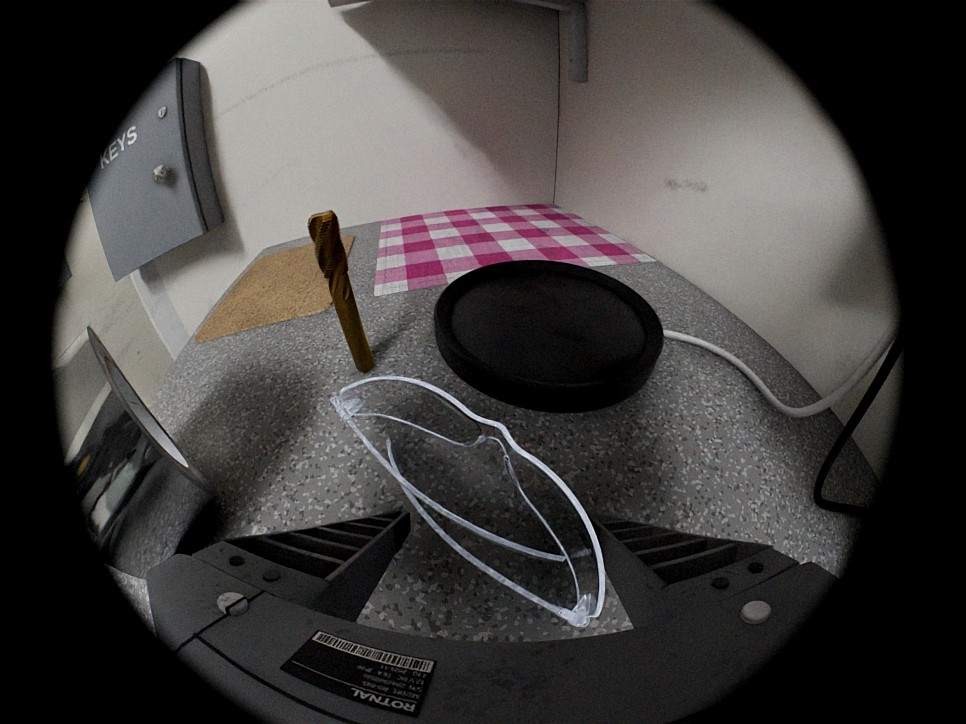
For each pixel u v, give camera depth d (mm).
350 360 217
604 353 192
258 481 137
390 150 456
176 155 248
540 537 120
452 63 373
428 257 362
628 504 128
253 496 130
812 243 146
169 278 431
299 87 325
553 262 292
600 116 372
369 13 264
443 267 335
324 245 145
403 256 369
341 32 277
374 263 361
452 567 111
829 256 131
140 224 277
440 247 387
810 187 126
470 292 257
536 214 520
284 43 251
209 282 481
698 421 162
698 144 235
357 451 157
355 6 245
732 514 112
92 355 50
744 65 118
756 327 237
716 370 196
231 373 208
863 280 98
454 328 219
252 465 145
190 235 344
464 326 218
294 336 245
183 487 81
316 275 340
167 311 469
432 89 400
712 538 63
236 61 232
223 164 356
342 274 157
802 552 78
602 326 215
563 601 97
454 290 255
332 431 167
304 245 448
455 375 203
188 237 344
